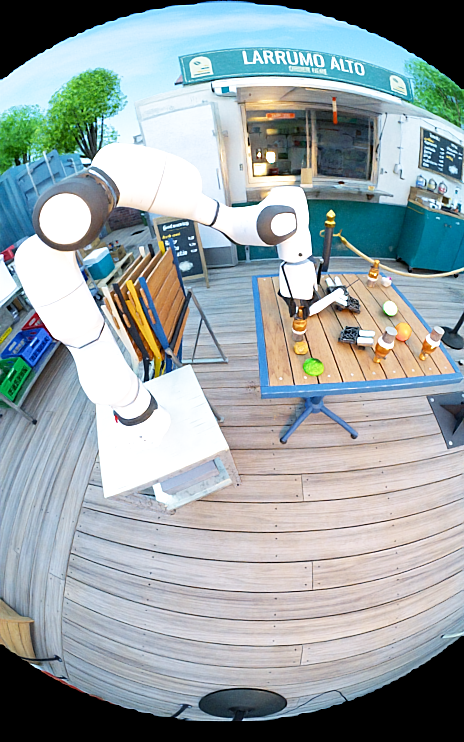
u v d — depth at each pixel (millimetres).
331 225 1035
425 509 819
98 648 480
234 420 1367
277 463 1155
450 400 1180
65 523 996
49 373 1898
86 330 395
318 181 2000
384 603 569
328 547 831
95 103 3742
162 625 638
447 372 557
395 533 791
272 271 2603
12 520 968
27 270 274
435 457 999
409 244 2170
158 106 1469
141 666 436
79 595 708
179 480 926
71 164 3668
